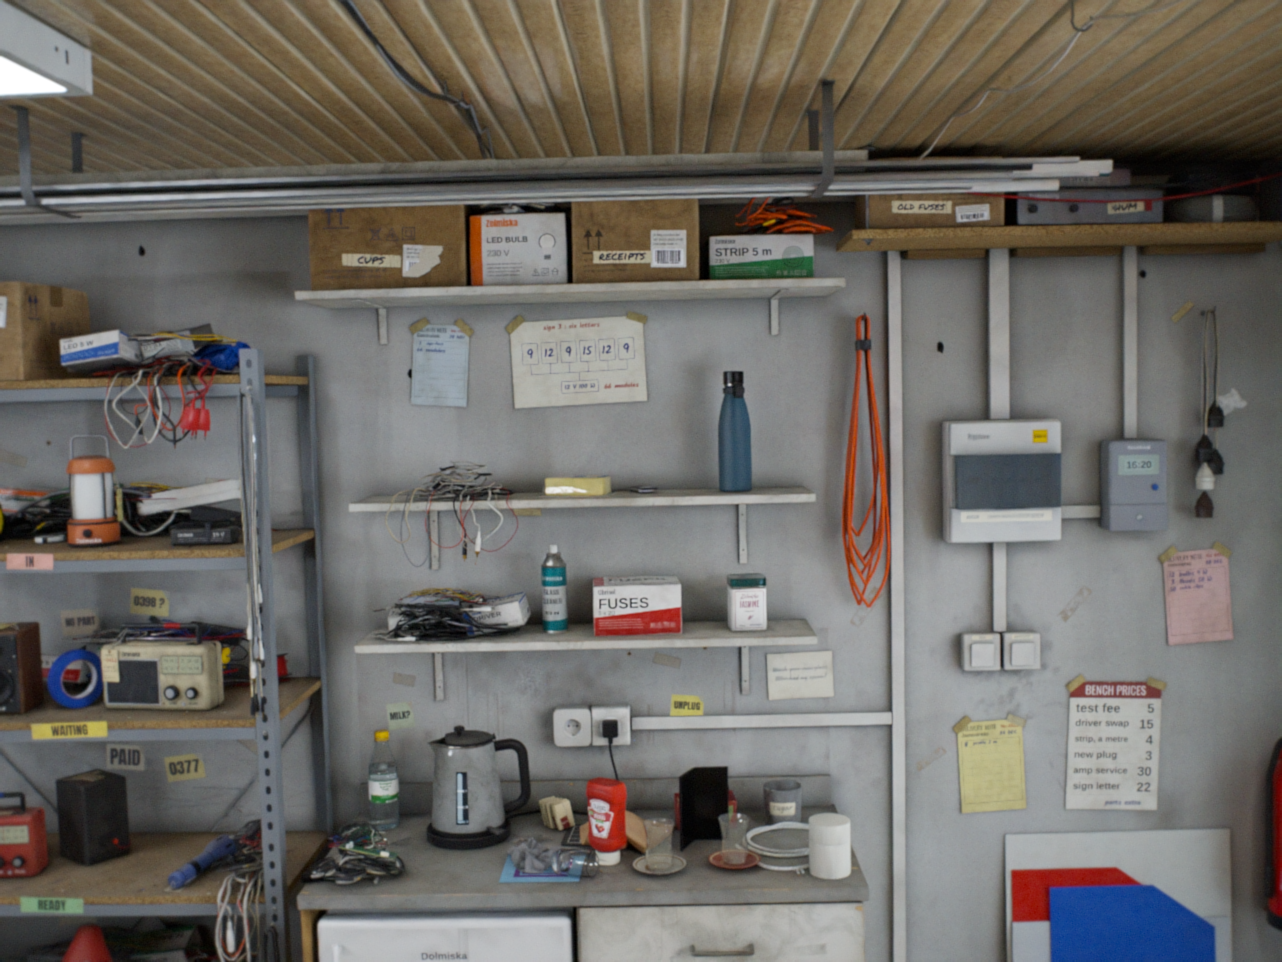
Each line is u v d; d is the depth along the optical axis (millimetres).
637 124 2284
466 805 2655
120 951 2831
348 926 2431
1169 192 2640
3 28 1486
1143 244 2745
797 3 1587
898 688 2858
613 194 2126
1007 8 1621
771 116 2256
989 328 2802
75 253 2832
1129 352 2801
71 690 2783
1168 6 1343
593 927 2411
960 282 2812
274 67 1848
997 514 2772
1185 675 2865
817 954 2409
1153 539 2845
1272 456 2829
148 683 2574
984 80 2005
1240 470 2832
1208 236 2616
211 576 2878
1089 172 2032
